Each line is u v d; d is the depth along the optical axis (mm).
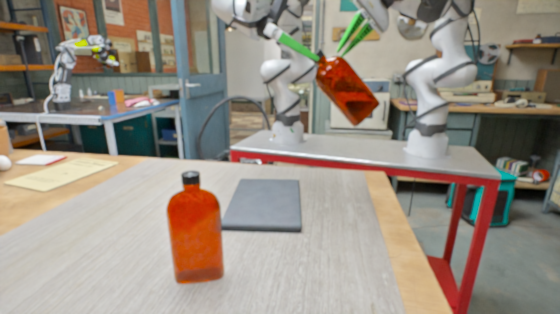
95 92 3336
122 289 528
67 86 2087
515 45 2558
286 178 1040
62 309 483
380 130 2711
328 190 941
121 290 525
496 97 2691
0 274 564
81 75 3608
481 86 2653
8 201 872
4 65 2895
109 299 505
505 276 1704
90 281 547
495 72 2796
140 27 5363
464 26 1083
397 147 1349
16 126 3034
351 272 571
